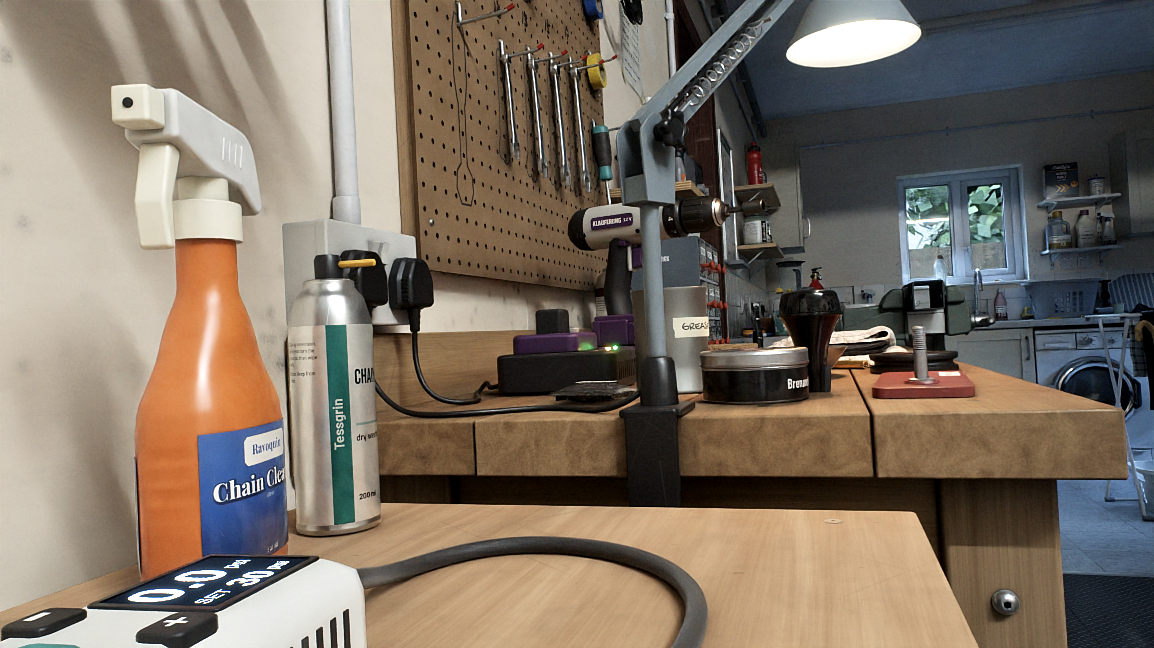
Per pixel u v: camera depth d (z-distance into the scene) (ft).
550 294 4.144
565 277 4.127
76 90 1.547
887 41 2.853
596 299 4.436
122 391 1.608
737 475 1.733
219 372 1.176
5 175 1.403
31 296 1.436
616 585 1.119
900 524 1.373
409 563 1.187
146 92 1.074
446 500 2.046
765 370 1.950
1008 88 17.837
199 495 1.125
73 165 1.531
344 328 1.513
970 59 15.677
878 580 1.084
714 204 3.121
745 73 14.433
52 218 1.483
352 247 2.181
